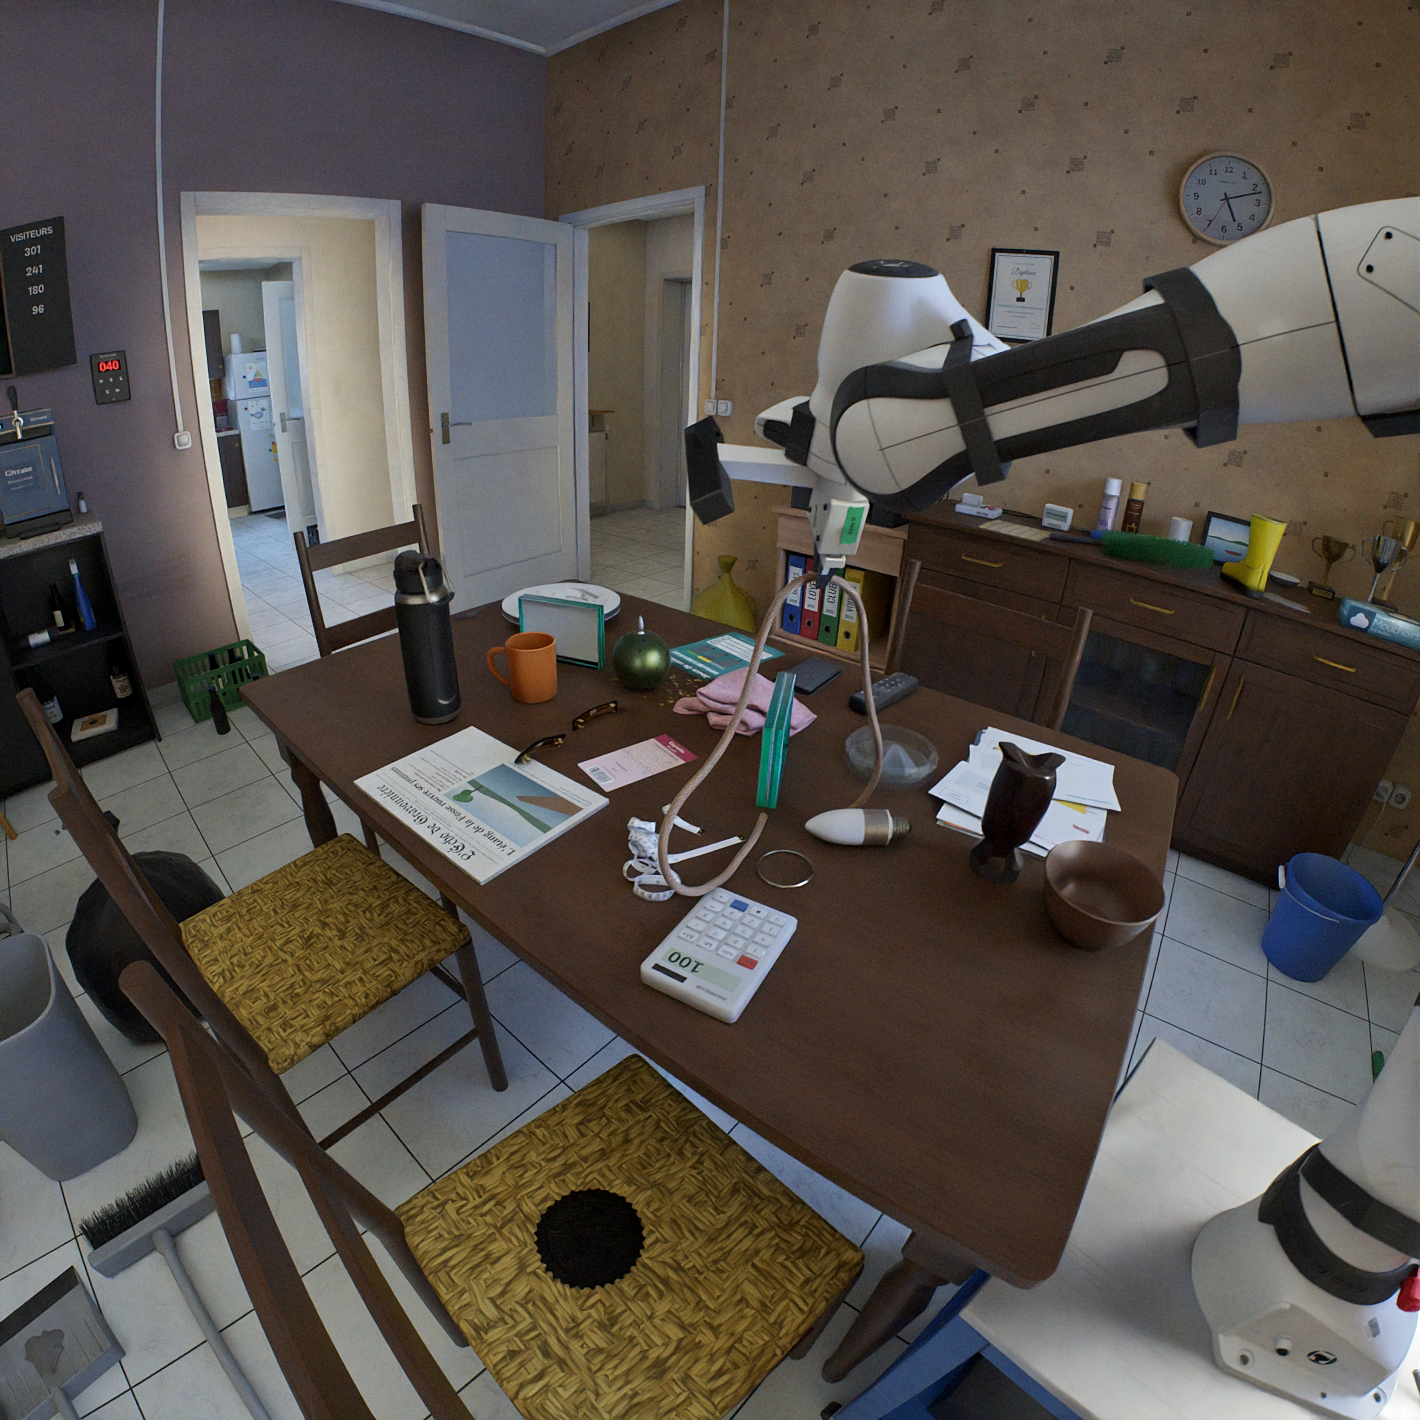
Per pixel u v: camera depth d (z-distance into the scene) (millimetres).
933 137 1966
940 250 2127
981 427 351
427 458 3296
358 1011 872
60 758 673
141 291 2002
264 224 3116
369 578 4208
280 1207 932
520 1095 1213
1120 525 2071
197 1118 308
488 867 728
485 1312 531
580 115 2871
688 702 1073
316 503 4121
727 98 2378
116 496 2209
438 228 2623
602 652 1215
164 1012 358
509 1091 1219
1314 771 1502
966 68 1784
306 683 1135
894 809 861
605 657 1268
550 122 3003
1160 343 271
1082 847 684
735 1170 696
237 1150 327
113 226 1817
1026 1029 549
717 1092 504
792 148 2307
